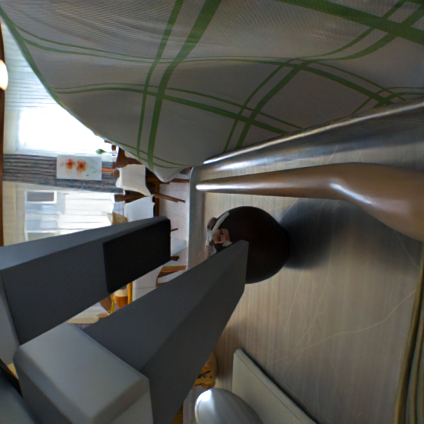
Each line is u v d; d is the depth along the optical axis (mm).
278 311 141
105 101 178
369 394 89
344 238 103
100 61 124
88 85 154
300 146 120
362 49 99
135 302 67
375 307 90
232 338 191
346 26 87
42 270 84
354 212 99
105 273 104
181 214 3781
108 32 91
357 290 97
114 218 2183
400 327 81
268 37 94
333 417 104
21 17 87
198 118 187
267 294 151
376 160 90
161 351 55
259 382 148
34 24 88
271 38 94
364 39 92
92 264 99
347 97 163
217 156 189
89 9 79
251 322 167
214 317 82
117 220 2190
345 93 160
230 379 193
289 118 191
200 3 77
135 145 205
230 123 192
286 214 135
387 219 52
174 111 184
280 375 139
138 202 2684
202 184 163
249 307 169
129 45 99
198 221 253
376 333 89
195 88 168
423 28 88
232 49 105
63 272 90
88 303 101
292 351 130
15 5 82
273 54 116
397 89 147
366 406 90
